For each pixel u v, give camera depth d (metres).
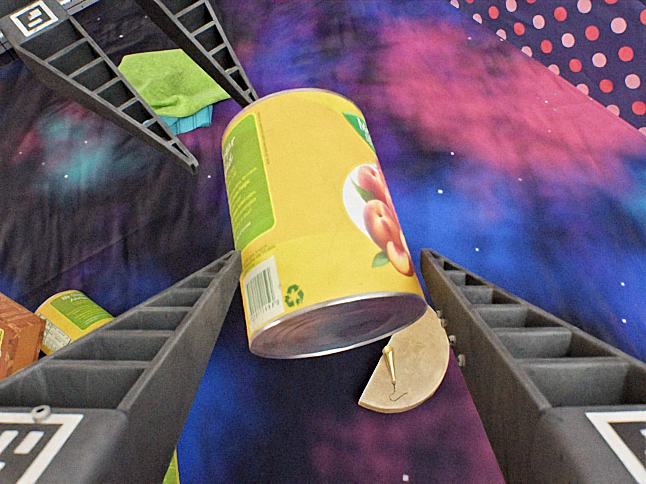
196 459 0.476
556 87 0.731
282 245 0.170
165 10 0.236
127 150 0.701
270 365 0.524
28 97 0.776
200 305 0.125
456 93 0.733
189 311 0.121
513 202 0.622
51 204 0.655
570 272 0.566
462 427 0.481
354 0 0.873
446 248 0.591
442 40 0.801
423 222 0.612
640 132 0.676
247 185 0.190
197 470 0.471
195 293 0.137
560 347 0.107
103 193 0.661
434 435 0.478
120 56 0.819
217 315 0.143
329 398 0.502
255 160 0.190
